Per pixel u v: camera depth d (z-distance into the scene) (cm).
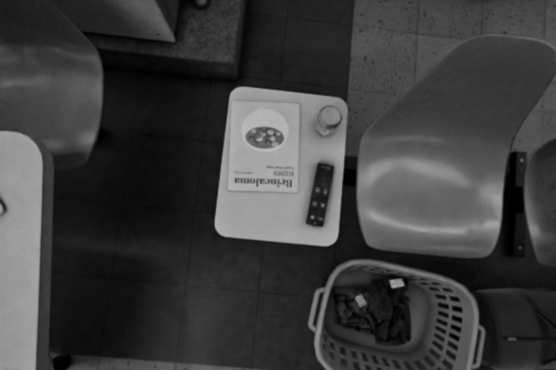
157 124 151.1
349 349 139.0
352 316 141.8
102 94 105.1
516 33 164.9
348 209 151.8
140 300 143.1
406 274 131.2
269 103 107.5
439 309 142.3
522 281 152.7
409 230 105.8
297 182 105.4
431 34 162.5
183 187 148.9
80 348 140.0
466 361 123.5
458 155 110.8
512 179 154.9
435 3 164.3
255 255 147.6
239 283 146.0
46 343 73.7
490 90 90.6
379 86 158.4
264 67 156.4
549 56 77.7
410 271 124.9
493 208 107.9
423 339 146.6
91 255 143.9
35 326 71.1
